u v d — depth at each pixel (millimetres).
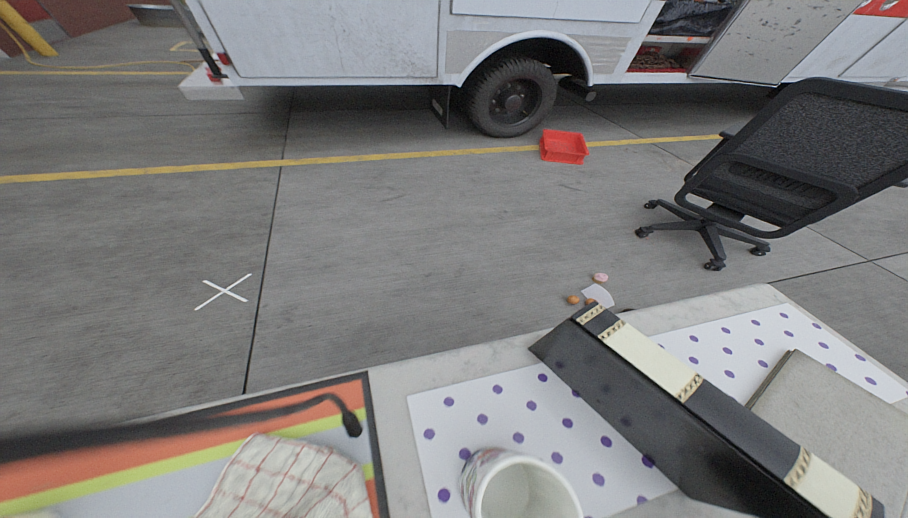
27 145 1962
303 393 331
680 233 1686
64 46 3859
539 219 1702
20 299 1125
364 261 1377
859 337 1231
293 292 1225
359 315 1163
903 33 2445
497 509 265
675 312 450
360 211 1655
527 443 310
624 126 2924
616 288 1349
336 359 1028
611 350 257
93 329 1055
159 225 1472
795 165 1027
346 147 2223
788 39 1979
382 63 1716
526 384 355
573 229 1652
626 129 2867
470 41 1734
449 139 2443
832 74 2666
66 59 3441
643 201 1915
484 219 1670
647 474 296
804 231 1775
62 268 1243
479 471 222
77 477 268
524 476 283
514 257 1458
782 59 2071
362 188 1827
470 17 1630
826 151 951
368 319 1153
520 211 1749
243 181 1804
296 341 1068
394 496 273
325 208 1656
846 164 940
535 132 2668
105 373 949
